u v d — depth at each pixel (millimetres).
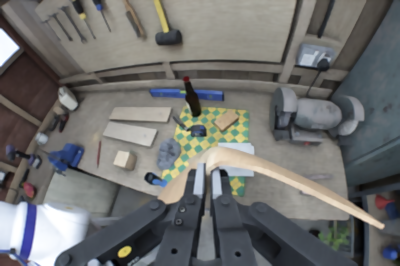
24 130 796
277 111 512
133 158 632
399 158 289
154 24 507
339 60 473
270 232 52
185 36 540
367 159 359
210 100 758
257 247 60
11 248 141
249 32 467
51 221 253
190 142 649
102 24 518
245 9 396
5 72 590
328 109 412
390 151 275
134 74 883
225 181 94
